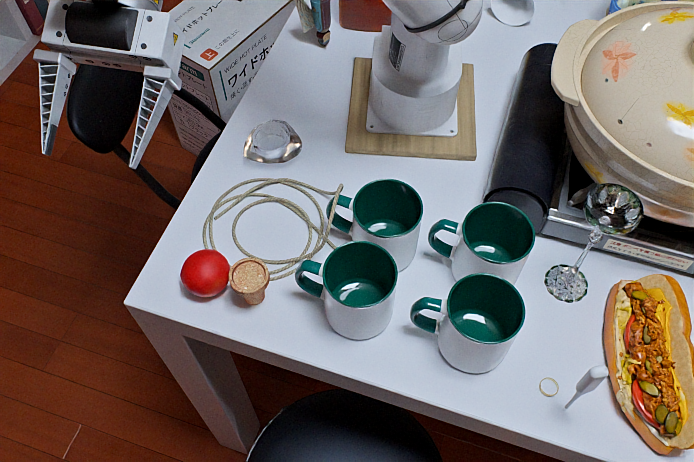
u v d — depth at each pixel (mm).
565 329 753
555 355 735
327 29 979
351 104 931
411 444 930
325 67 990
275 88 966
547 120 821
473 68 972
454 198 855
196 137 1699
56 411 1402
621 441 683
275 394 1422
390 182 757
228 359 1022
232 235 820
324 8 941
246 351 769
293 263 796
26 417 1395
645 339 690
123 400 1415
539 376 722
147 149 1804
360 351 738
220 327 754
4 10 1902
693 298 774
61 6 649
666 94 659
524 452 1354
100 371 1452
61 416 1396
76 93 985
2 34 2005
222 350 980
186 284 745
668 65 676
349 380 732
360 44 1018
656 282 728
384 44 890
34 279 1580
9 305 1541
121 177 1751
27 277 1583
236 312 765
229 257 806
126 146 1810
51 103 657
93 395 1422
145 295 777
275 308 768
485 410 701
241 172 879
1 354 1474
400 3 619
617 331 716
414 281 787
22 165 1773
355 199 738
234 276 732
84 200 1709
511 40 1023
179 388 1430
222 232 826
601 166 700
